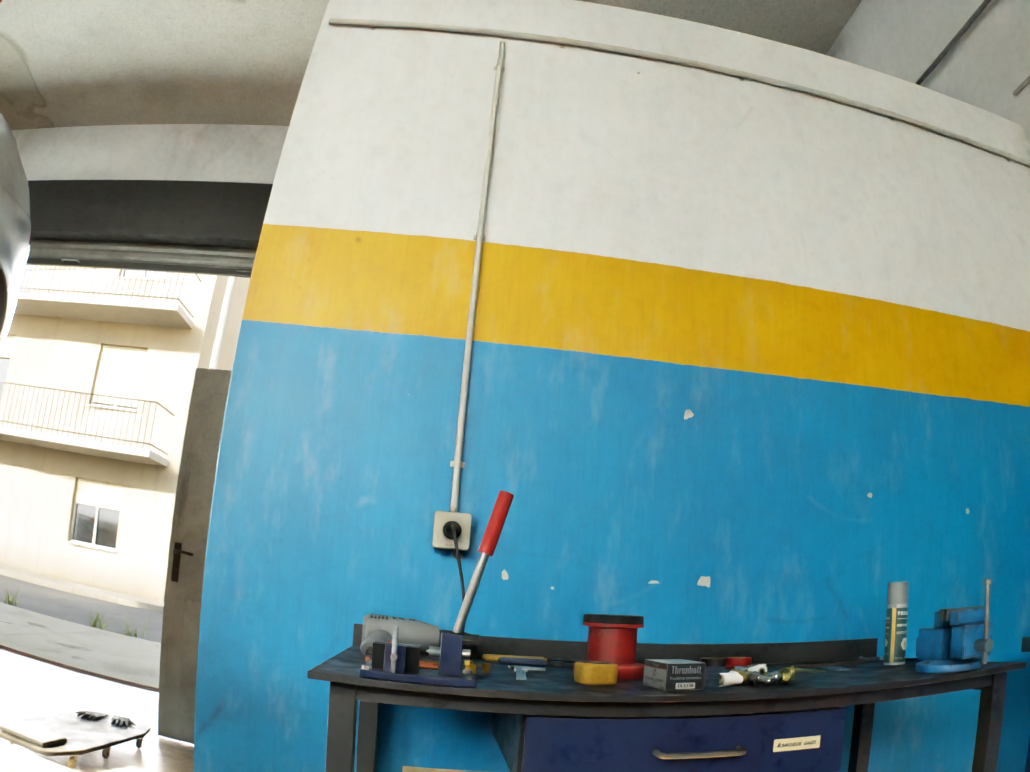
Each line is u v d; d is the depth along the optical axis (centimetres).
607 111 202.6
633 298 186.5
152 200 479.5
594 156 197.5
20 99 474.9
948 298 200.5
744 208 198.8
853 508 177.8
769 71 216.3
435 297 180.5
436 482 168.1
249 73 475.4
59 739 229.4
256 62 463.6
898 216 206.4
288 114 526.6
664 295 187.8
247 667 150.8
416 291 180.4
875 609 170.8
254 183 491.6
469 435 172.0
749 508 174.7
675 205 196.1
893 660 137.7
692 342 185.1
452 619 159.8
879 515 178.1
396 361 174.9
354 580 159.6
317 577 158.8
